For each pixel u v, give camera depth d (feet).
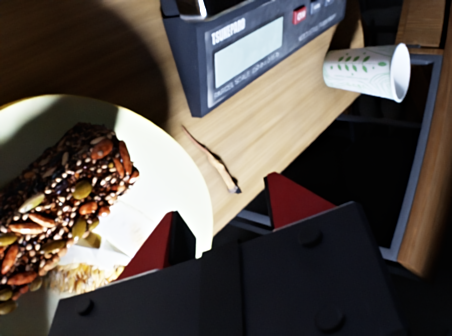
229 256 0.359
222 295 0.326
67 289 0.759
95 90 1.051
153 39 1.165
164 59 1.208
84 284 0.787
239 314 0.304
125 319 0.355
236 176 1.546
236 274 0.338
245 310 0.308
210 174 1.436
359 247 0.306
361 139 8.872
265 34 1.360
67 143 0.682
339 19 1.837
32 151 0.670
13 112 0.634
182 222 0.584
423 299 8.581
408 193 3.200
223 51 1.209
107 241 0.826
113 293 0.391
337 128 8.445
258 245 0.358
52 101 0.685
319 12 1.634
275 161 1.728
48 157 0.665
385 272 0.280
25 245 0.572
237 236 6.747
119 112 0.795
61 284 0.749
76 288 0.777
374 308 0.259
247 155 1.577
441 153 3.280
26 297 0.691
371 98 7.571
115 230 0.827
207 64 1.175
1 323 0.656
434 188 3.250
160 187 0.904
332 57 1.895
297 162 7.832
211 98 1.256
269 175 0.548
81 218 0.631
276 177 0.537
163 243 0.528
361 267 0.291
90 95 1.042
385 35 6.775
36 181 0.615
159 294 0.363
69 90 0.995
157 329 0.330
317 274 0.305
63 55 0.966
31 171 0.642
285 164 1.791
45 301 0.722
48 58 0.937
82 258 0.776
